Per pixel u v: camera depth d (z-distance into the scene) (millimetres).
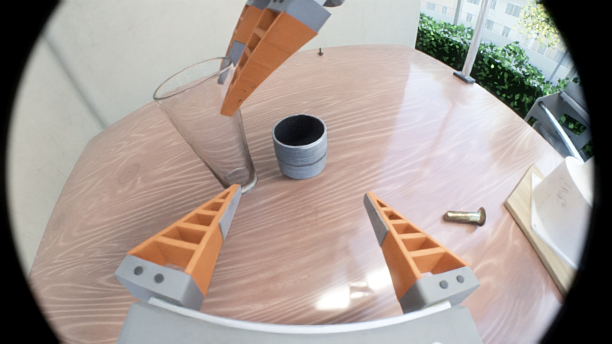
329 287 146
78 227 191
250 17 123
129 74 488
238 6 495
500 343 69
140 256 61
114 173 269
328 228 182
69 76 331
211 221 96
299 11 63
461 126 262
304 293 144
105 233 186
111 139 365
